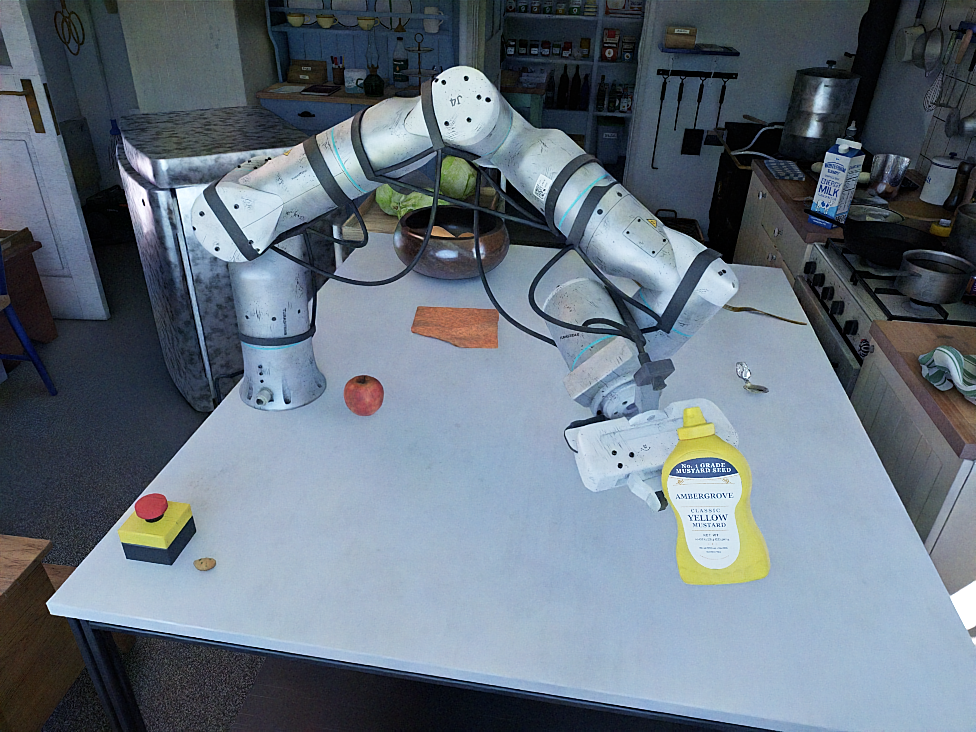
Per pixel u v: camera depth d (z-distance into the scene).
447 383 1.384
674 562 0.999
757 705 0.813
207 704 1.685
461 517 1.063
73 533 2.146
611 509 1.089
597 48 5.556
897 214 2.346
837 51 3.621
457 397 1.342
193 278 2.392
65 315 3.293
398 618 0.901
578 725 1.430
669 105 3.851
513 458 1.189
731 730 0.837
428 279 1.806
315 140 1.018
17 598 1.393
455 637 0.879
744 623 0.912
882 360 1.652
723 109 3.828
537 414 1.303
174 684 1.727
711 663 0.859
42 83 2.774
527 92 4.961
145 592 0.923
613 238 0.953
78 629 0.941
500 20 4.558
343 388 1.356
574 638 0.884
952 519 1.362
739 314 1.690
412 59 3.885
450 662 0.848
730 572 0.748
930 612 0.937
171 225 2.277
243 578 0.949
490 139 0.980
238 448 1.188
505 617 0.908
